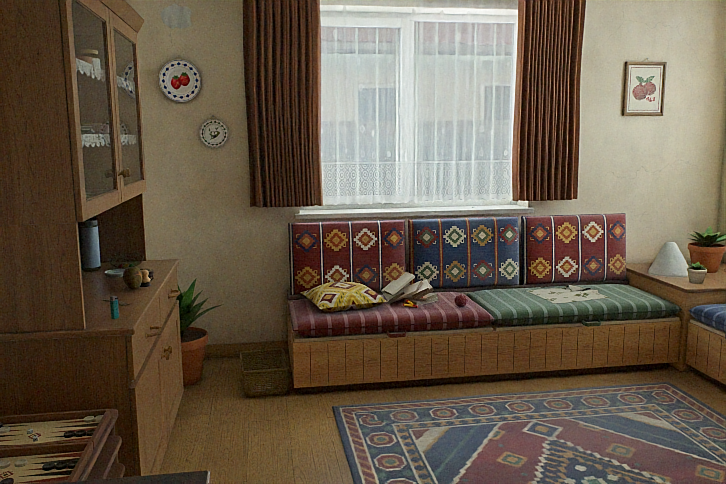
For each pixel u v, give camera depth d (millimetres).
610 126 4274
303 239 3898
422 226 4014
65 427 1838
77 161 1953
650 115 4288
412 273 4042
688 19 4244
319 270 3924
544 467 2705
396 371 3536
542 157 4135
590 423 3109
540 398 3412
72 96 1923
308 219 4052
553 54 4037
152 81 3780
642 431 3024
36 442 1748
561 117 4099
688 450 2837
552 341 3658
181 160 3875
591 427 3067
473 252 4066
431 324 3522
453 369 3588
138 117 2997
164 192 3889
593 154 4286
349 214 4058
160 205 3897
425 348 3542
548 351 3663
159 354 2586
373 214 4083
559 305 3686
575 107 4176
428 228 4020
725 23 4289
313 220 4058
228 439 2986
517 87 4044
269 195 3891
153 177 3865
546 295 3902
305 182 3923
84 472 1602
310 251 3904
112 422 1888
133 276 2534
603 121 4261
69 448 1690
